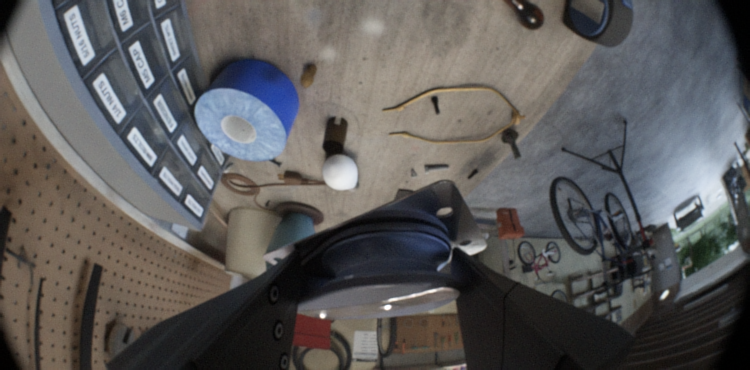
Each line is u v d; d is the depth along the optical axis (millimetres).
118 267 217
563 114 1195
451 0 168
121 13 74
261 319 57
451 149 362
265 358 54
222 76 215
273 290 67
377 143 365
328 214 620
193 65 223
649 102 781
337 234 83
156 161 194
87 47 55
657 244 3475
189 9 160
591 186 1896
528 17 142
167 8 134
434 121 314
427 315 2451
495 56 213
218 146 285
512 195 2188
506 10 162
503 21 174
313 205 578
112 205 214
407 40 214
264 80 229
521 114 278
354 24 202
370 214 77
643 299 2817
